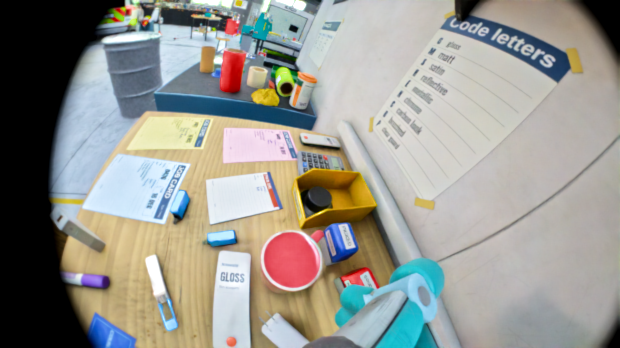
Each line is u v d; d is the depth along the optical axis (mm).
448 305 243
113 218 101
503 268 175
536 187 145
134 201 140
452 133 261
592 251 66
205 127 317
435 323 224
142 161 175
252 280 205
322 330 205
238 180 293
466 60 213
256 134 402
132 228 122
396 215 347
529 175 154
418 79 314
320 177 359
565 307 78
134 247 113
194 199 219
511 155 176
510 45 138
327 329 210
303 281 167
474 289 209
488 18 150
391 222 341
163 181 193
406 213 353
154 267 119
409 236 325
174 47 1880
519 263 155
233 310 152
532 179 150
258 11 4883
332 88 694
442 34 241
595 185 70
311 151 481
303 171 392
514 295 150
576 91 75
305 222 289
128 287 81
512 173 176
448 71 250
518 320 131
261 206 289
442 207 281
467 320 204
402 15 325
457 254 248
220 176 276
